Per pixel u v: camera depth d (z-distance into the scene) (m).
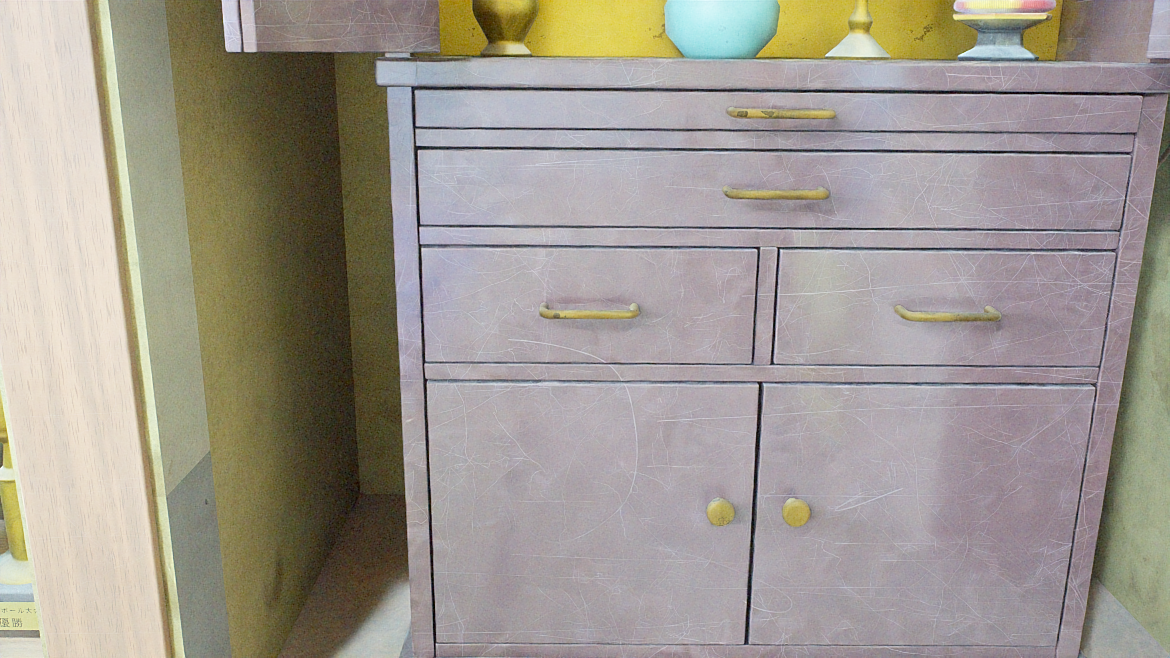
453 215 0.872
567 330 0.901
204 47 0.889
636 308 0.877
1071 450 0.933
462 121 0.846
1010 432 0.928
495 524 0.953
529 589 0.972
